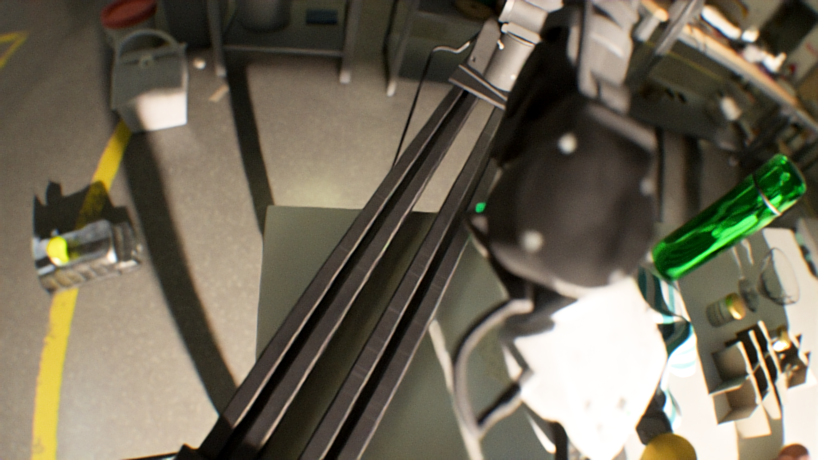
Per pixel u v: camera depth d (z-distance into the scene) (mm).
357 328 334
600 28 160
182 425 886
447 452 288
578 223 115
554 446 173
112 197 1203
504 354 189
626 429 166
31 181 1128
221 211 1289
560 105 135
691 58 4056
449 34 2351
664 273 450
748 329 411
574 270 115
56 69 1476
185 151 1391
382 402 266
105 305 999
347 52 1641
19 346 818
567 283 115
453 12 1501
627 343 176
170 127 1438
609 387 164
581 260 115
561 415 165
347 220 393
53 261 923
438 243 355
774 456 323
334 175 1490
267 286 335
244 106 1591
